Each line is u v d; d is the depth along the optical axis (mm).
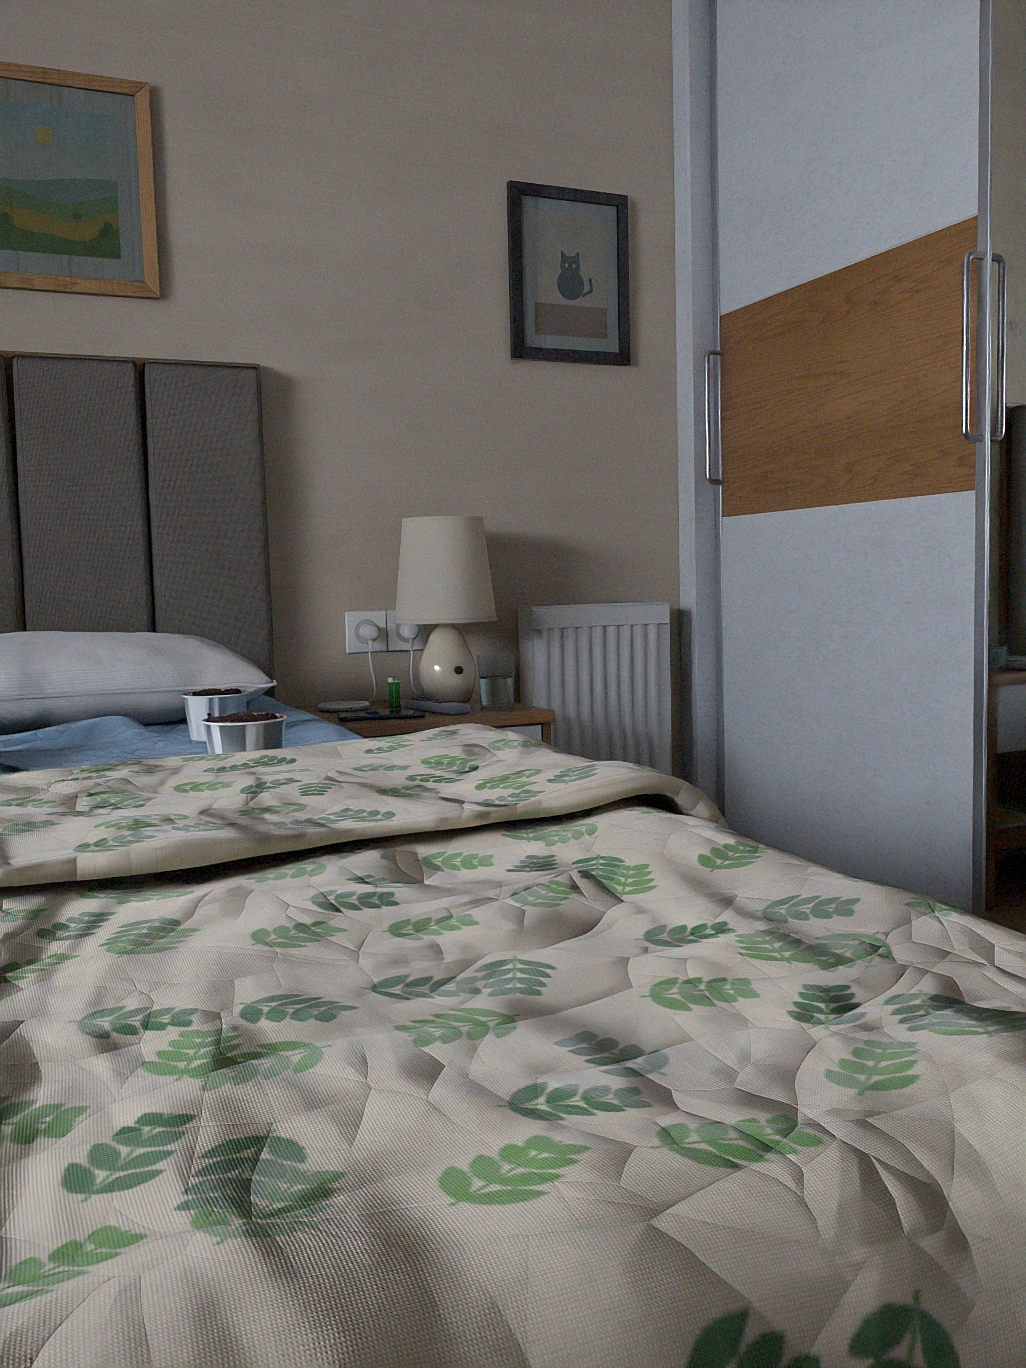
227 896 657
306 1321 270
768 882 650
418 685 2344
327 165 2197
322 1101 393
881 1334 304
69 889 695
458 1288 283
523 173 2362
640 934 595
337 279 2219
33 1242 319
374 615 2287
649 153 2477
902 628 2017
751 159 2335
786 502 2296
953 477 1888
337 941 583
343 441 2246
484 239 2337
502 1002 499
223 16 2101
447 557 2117
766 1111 374
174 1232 313
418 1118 380
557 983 520
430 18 2259
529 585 2431
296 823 775
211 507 2085
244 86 2124
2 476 1944
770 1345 293
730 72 2382
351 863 733
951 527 1898
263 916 618
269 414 2184
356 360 2246
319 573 2244
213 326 2131
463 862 745
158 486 2048
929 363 1922
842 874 659
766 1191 326
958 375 1865
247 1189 340
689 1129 361
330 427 2234
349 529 2263
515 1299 282
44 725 1584
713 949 556
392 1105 388
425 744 1070
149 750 1372
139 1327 263
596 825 798
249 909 631
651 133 2476
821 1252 312
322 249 2204
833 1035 439
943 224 1876
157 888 708
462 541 2128
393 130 2244
